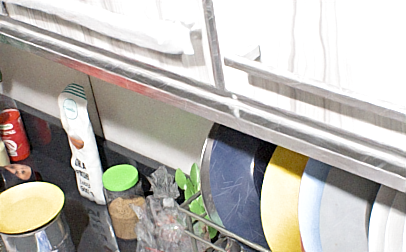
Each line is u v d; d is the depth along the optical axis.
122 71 0.987
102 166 1.826
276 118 0.860
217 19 0.809
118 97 1.680
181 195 1.667
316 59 0.747
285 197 1.056
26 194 1.649
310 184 0.996
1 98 2.006
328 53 0.733
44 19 1.023
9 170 1.816
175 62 0.890
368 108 0.686
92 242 1.701
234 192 1.082
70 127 1.707
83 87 1.752
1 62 1.942
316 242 0.992
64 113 1.713
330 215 0.980
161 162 1.697
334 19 0.708
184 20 0.843
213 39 0.834
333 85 0.709
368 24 0.686
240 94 0.844
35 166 1.954
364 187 0.998
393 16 0.665
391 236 0.928
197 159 1.604
